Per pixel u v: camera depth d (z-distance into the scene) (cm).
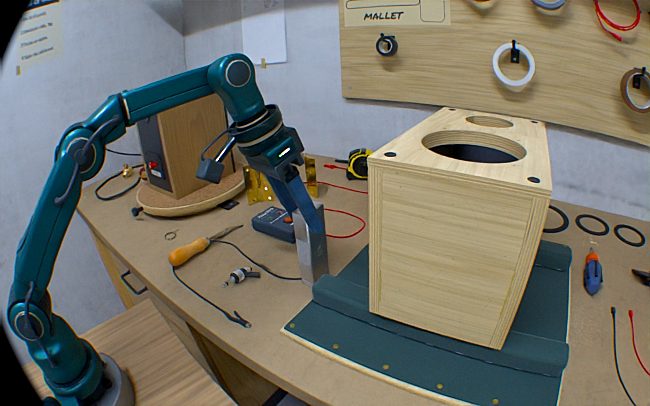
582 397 27.1
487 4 64.1
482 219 27.8
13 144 68.2
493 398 29.5
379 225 33.8
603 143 62.9
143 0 101.5
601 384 27.8
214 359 79.0
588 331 36.7
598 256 52.1
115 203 82.8
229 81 33.3
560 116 65.6
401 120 90.9
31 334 21.5
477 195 27.2
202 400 38.0
